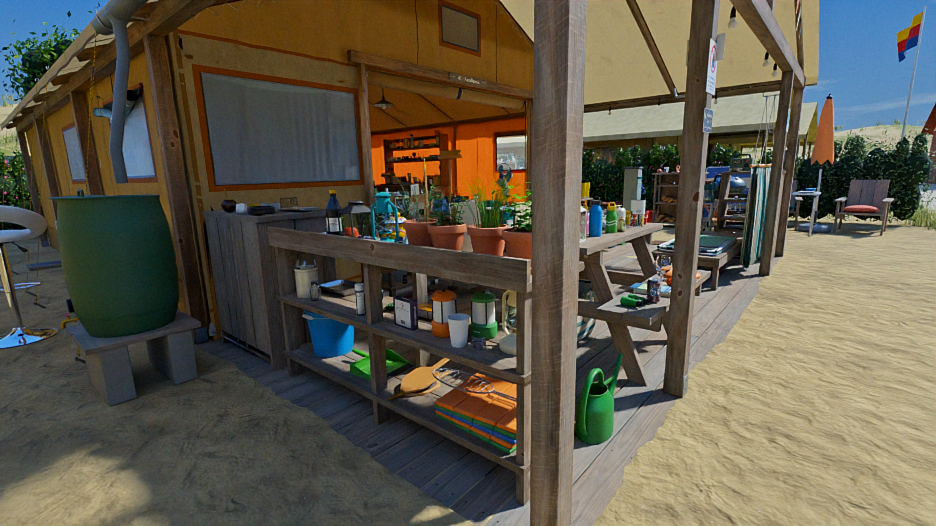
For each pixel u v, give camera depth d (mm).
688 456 1752
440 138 8447
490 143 8044
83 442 1948
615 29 5180
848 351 2695
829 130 7121
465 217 1835
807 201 8716
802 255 5559
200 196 2968
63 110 5232
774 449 1786
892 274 4497
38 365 2797
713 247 4204
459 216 1660
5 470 1772
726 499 1524
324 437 1946
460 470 1701
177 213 2887
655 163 10377
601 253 2334
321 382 2456
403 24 4101
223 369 2663
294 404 2225
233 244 2636
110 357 2224
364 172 3907
